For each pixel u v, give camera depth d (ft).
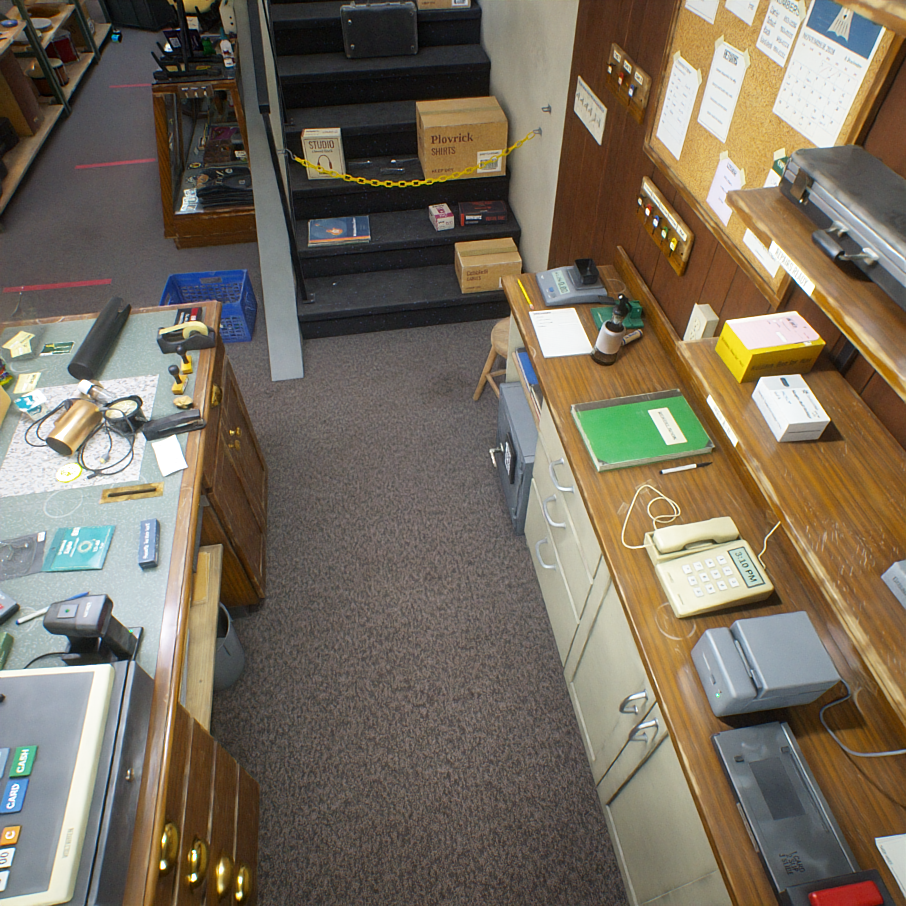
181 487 4.864
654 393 5.476
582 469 5.034
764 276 4.341
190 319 6.153
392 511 8.384
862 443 3.365
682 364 5.647
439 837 5.913
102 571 4.375
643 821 4.758
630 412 5.328
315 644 7.178
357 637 7.231
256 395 9.834
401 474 8.793
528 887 5.650
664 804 4.280
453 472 8.810
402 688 6.843
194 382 5.628
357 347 10.568
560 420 5.385
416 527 8.217
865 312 2.516
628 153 6.292
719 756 3.575
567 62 7.607
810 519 3.047
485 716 6.642
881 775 3.553
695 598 4.170
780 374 3.691
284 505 8.457
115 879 3.065
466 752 6.409
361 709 6.699
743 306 4.707
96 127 16.474
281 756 6.391
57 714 3.286
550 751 6.409
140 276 11.987
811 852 3.246
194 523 4.678
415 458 8.980
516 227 10.847
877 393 3.537
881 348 2.371
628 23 5.918
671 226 5.517
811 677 3.494
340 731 6.551
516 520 7.857
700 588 4.197
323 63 11.304
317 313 10.260
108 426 5.040
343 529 8.202
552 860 5.784
